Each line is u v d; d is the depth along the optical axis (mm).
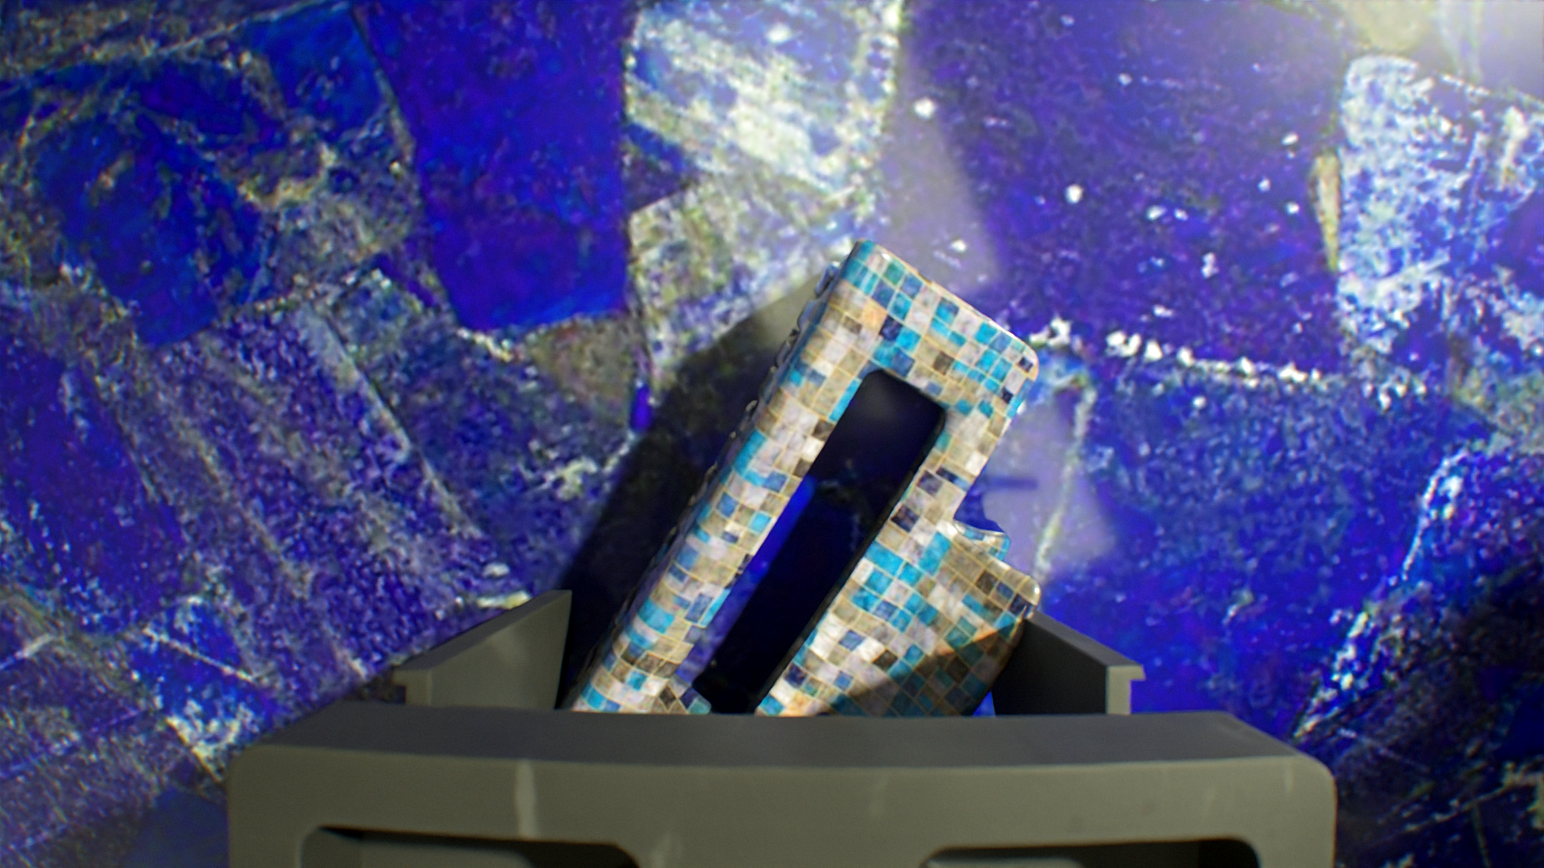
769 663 197
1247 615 189
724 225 185
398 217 189
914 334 154
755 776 82
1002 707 169
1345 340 180
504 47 183
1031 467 188
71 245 194
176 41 186
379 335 192
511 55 183
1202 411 184
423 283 190
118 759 211
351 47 184
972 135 180
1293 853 81
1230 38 174
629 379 190
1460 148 174
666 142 183
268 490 198
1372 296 179
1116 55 176
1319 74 174
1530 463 181
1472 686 188
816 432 156
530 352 191
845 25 178
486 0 182
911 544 167
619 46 181
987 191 181
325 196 189
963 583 163
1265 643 190
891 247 184
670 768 82
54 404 199
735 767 82
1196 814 81
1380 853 195
